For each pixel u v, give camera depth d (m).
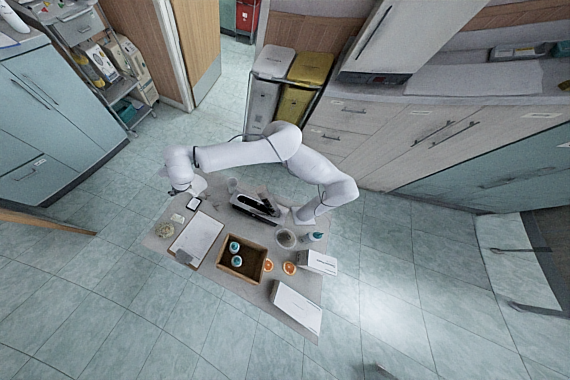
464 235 1.628
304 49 1.396
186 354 1.210
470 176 1.408
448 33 0.959
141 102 2.259
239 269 0.743
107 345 1.247
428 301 1.397
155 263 1.471
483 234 1.635
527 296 1.450
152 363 1.198
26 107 1.368
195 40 2.077
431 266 1.506
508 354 1.308
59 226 1.312
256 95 1.471
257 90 1.429
